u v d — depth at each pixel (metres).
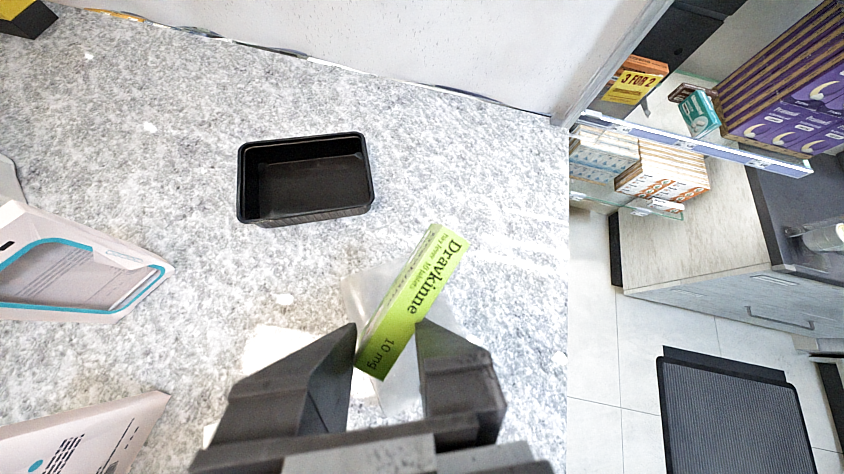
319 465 0.067
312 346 0.125
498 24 0.411
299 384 0.087
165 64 0.478
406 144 0.471
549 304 0.397
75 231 0.241
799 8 0.539
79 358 0.314
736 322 1.231
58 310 0.266
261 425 0.078
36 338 0.316
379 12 0.418
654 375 1.109
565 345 0.378
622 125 0.604
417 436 0.073
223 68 0.488
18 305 0.237
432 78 0.516
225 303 0.352
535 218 0.446
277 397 0.085
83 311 0.287
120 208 0.380
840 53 0.446
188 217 0.386
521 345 0.372
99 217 0.373
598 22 0.377
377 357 0.156
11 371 0.303
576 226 1.321
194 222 0.385
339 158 0.446
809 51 0.487
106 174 0.396
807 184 0.754
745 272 0.728
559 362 0.370
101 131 0.419
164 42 0.495
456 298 0.386
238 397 0.083
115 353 0.320
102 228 0.368
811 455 1.059
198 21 0.506
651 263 1.032
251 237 0.386
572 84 0.472
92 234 0.253
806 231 0.693
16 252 0.216
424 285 0.157
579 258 1.262
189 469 0.067
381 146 0.464
